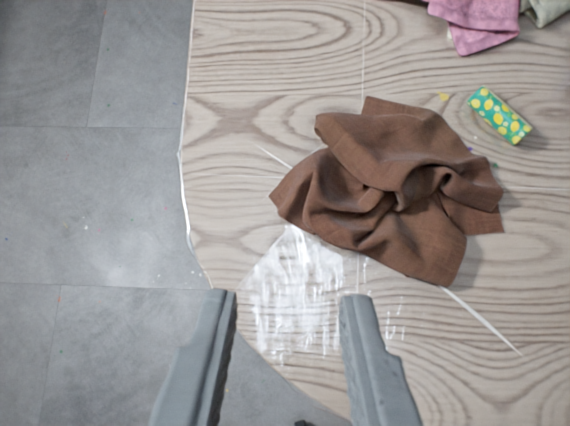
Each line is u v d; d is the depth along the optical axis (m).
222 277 0.470
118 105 1.374
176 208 1.282
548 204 0.468
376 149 0.474
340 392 0.436
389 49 0.523
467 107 0.500
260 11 0.547
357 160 0.462
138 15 1.449
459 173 0.460
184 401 0.116
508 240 0.462
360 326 0.148
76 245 1.273
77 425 1.155
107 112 1.370
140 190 1.302
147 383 1.170
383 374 0.127
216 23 0.546
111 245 1.267
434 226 0.449
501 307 0.446
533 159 0.481
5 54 1.443
